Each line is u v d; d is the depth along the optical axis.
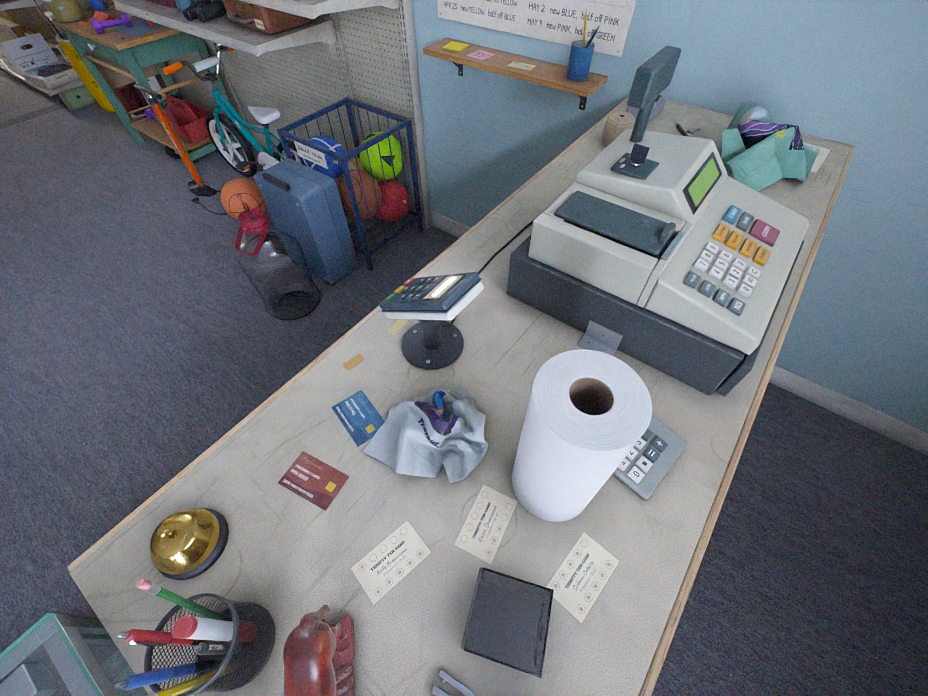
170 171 2.844
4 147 3.089
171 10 1.944
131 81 2.940
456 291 0.545
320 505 0.549
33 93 3.691
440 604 0.480
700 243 0.623
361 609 0.478
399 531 0.528
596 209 0.639
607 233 0.605
